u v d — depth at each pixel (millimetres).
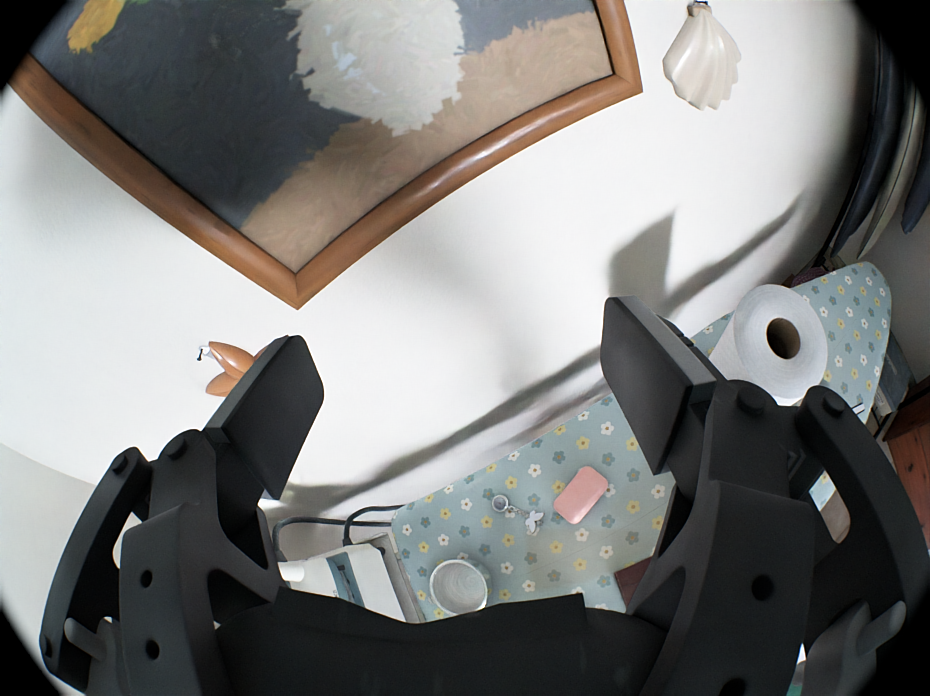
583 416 512
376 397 427
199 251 184
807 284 376
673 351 50
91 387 199
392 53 134
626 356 66
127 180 104
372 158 186
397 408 470
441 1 114
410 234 256
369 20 113
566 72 171
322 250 223
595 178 270
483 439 727
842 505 587
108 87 58
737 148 279
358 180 195
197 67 89
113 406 233
